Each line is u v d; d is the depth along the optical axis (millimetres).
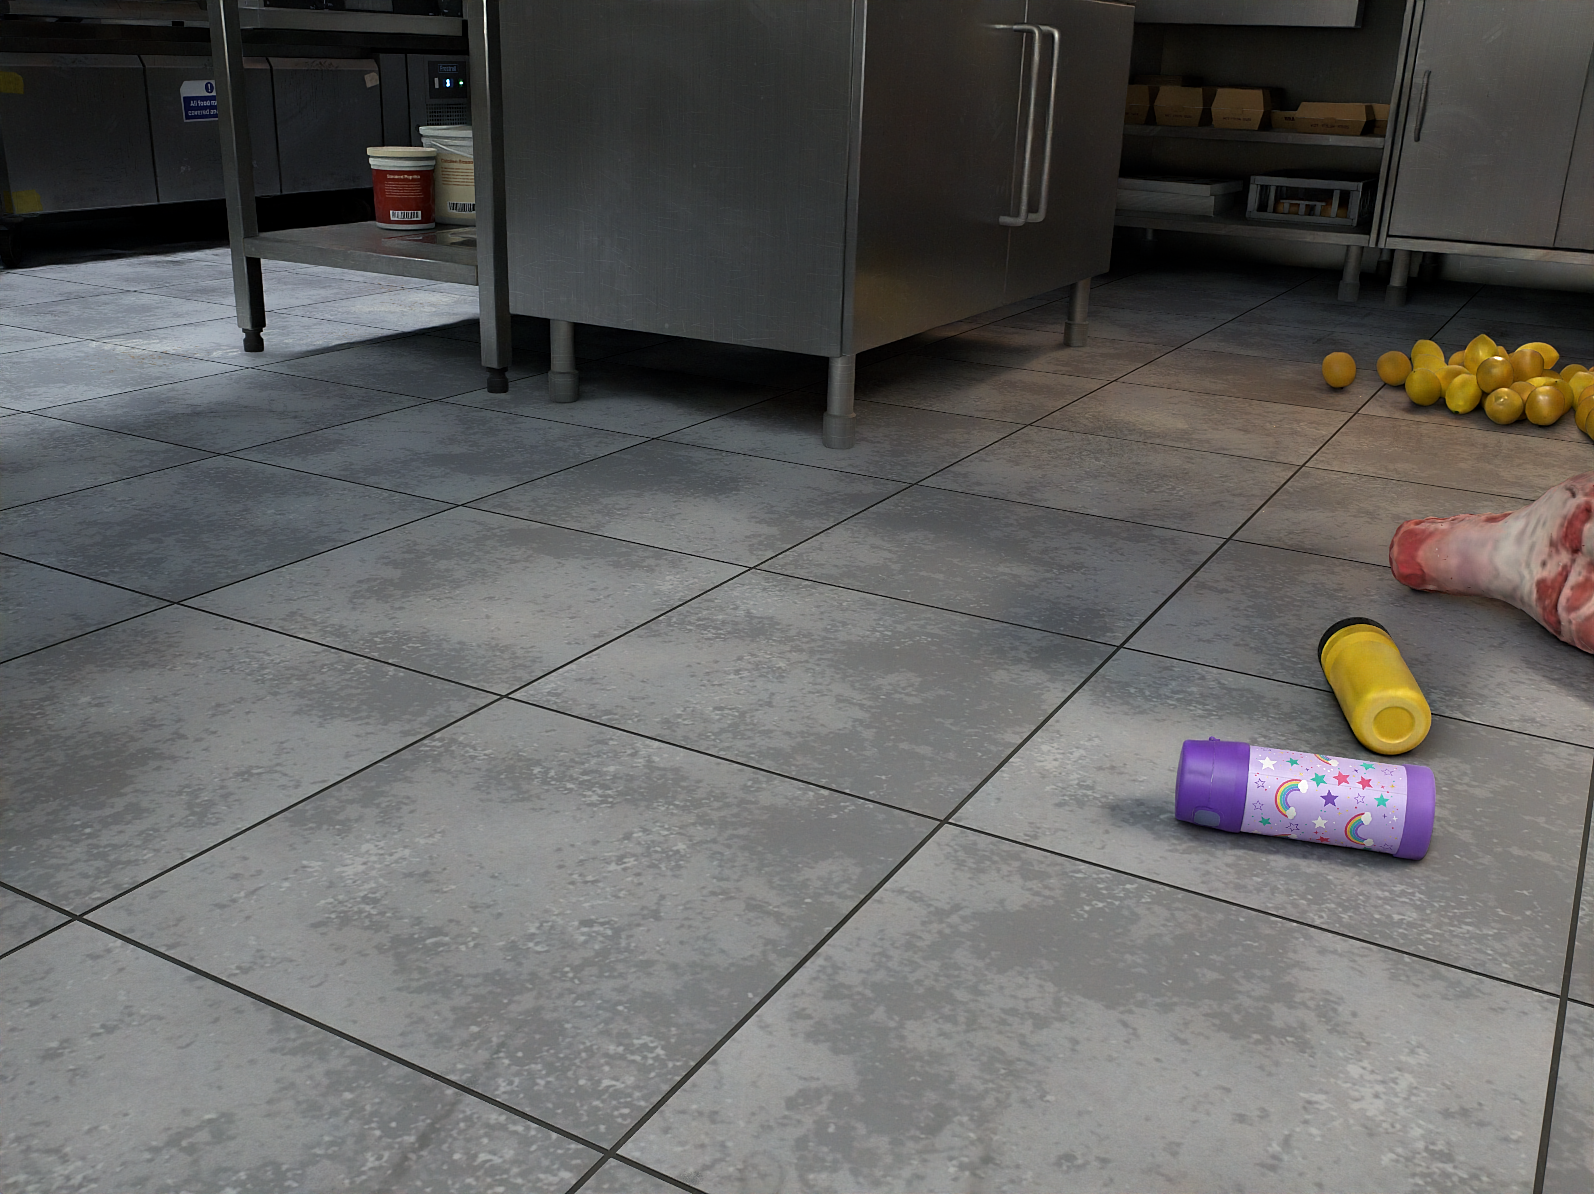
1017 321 3544
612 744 1322
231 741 1304
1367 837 1152
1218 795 1172
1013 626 1629
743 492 2092
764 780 1266
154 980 971
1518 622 1691
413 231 3006
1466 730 1407
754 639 1569
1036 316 3622
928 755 1321
